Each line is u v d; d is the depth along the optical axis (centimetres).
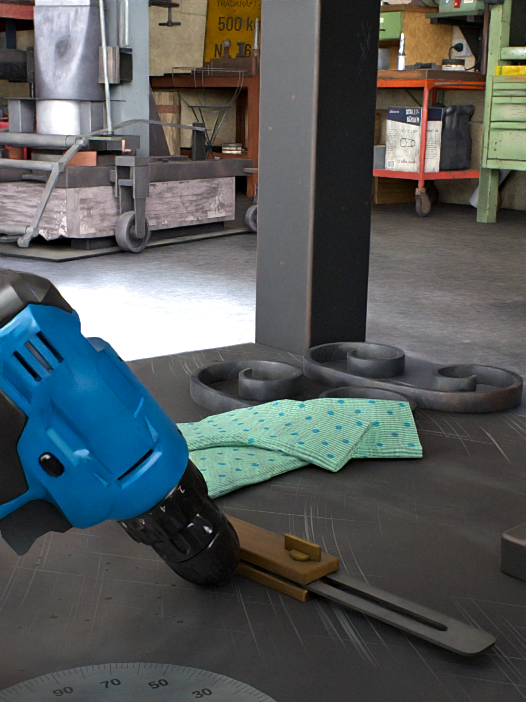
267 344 103.7
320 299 99.2
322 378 88.9
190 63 615.0
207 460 66.5
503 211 488.2
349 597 48.3
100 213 314.2
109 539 56.3
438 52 510.4
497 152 416.1
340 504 62.0
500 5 414.0
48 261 299.4
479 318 230.0
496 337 210.7
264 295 103.1
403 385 83.0
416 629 45.5
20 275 43.5
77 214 305.6
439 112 452.1
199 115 625.8
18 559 53.6
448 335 211.6
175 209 345.7
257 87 524.8
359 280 102.1
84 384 43.8
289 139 97.5
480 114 508.2
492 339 208.8
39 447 43.7
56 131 317.5
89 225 310.7
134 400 45.6
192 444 68.8
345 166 98.1
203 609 48.6
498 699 41.8
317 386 88.5
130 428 45.1
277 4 96.4
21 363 43.3
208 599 49.6
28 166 299.6
